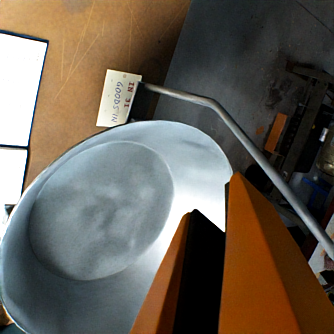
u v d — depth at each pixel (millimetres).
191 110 1825
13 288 277
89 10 485
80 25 488
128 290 408
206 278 55
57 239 345
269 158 2453
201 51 1693
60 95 519
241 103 2029
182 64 1662
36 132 521
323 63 2367
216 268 59
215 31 1688
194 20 1588
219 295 54
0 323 979
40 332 303
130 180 368
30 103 488
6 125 481
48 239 339
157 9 548
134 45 554
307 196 3108
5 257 252
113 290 402
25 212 281
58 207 330
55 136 543
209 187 385
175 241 62
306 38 2133
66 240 353
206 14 1612
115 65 551
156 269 423
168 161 382
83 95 541
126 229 396
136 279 417
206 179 379
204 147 332
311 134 2667
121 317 386
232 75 1888
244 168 2324
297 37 2076
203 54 1709
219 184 375
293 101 2335
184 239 61
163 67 606
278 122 2278
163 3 549
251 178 2307
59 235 345
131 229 401
